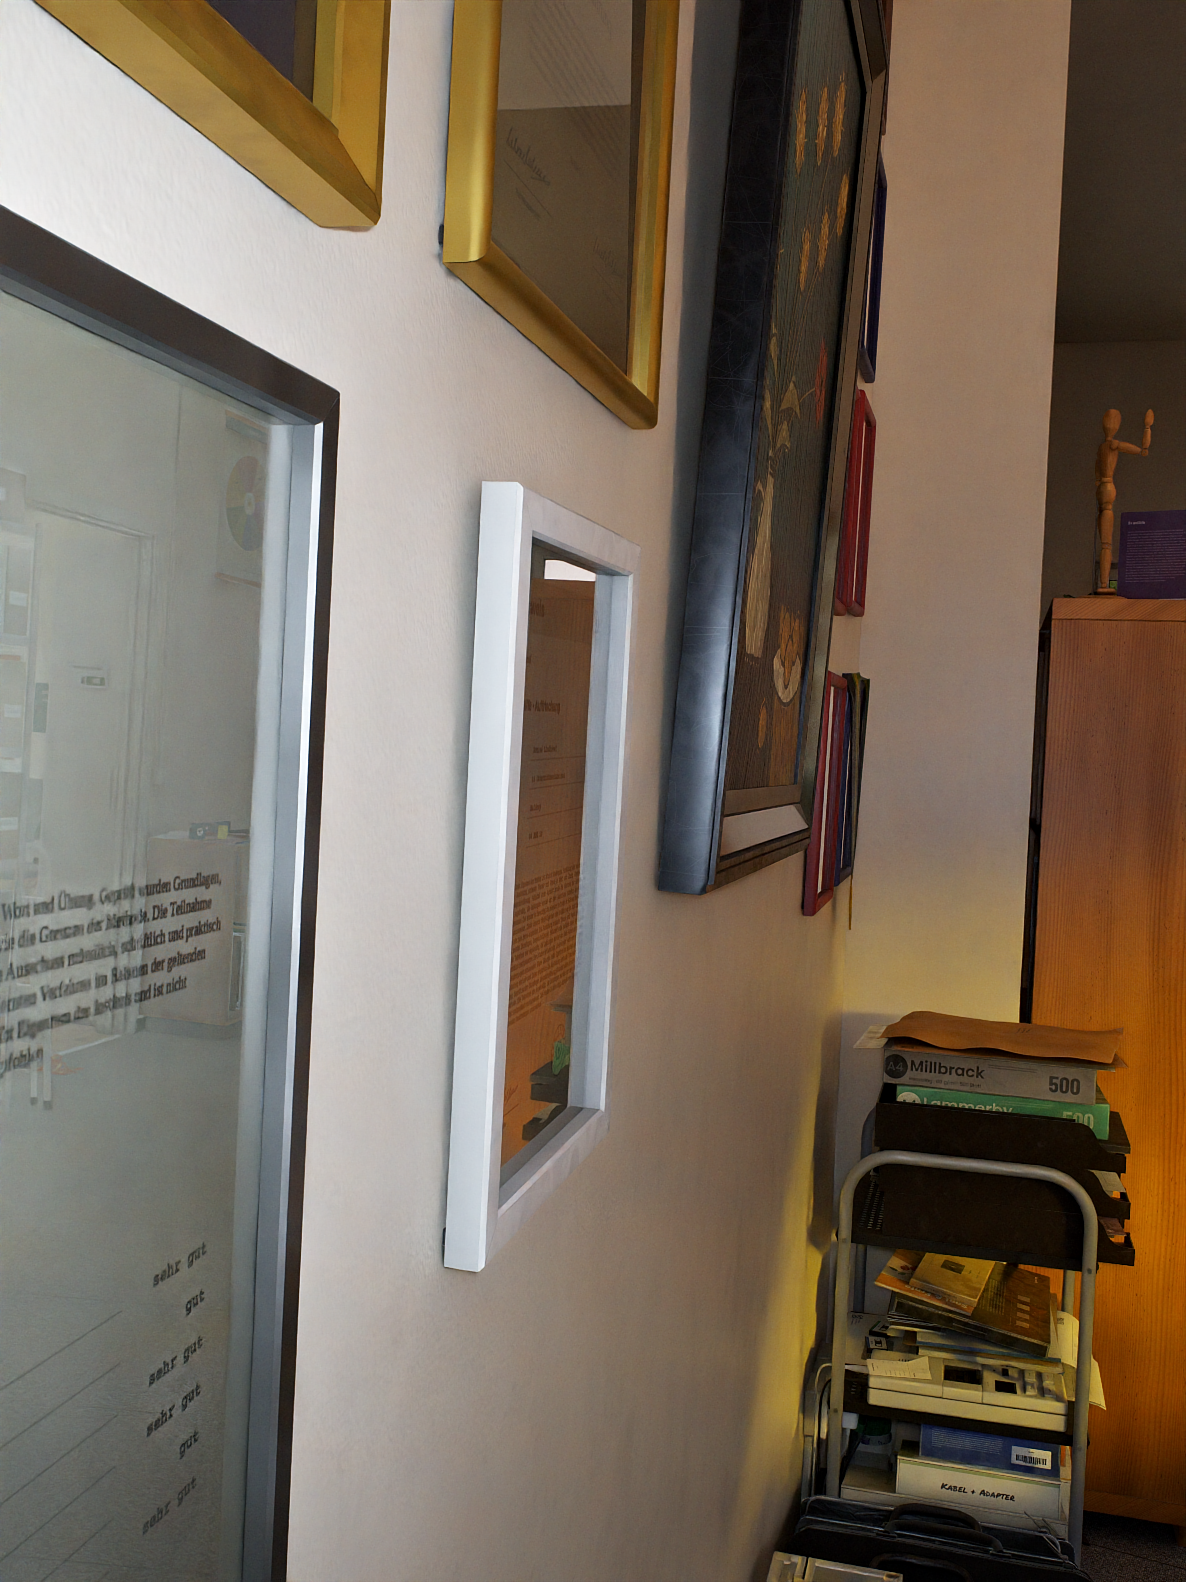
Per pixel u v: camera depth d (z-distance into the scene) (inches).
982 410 100.11
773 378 46.58
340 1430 22.08
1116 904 99.10
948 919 101.07
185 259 16.36
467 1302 27.50
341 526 20.58
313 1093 20.60
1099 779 99.28
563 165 28.67
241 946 17.46
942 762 101.05
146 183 15.55
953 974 101.03
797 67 40.96
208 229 16.79
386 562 22.16
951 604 100.77
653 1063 42.56
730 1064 56.20
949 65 100.39
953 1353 88.56
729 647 40.83
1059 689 99.86
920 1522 80.66
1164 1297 98.63
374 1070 22.67
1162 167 241.06
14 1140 13.50
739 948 56.94
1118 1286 99.35
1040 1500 83.21
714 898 51.02
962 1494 84.20
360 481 21.12
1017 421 99.55
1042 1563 77.65
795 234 47.90
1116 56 204.47
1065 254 283.60
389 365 21.91
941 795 101.09
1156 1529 101.39
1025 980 128.65
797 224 48.07
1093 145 233.79
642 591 38.35
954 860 100.92
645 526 38.32
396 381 22.19
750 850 47.63
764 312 40.71
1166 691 98.15
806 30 45.96
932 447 100.97
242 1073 17.68
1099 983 99.43
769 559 49.49
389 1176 23.47
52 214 14.05
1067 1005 99.97
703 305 44.18
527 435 28.43
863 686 95.26
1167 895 98.28
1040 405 99.16
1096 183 248.80
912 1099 85.44
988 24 99.72
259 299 18.01
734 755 46.70
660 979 42.94
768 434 46.72
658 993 42.76
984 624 100.24
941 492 100.85
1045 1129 82.84
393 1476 24.28
